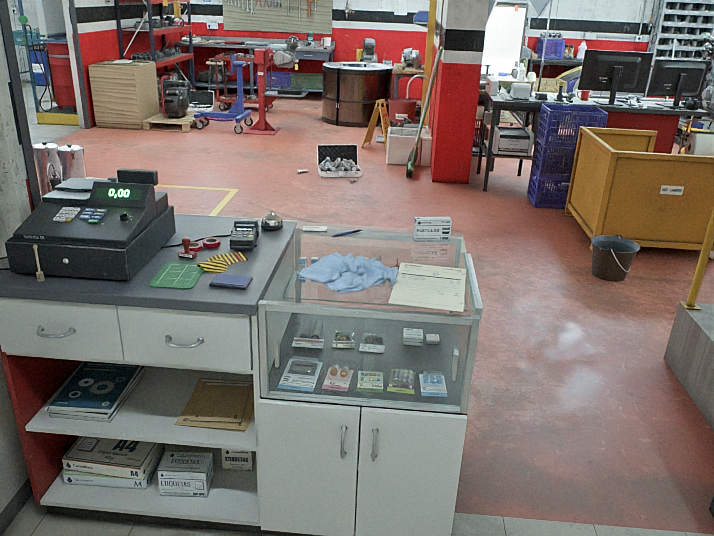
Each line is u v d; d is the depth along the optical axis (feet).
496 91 19.521
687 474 8.279
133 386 7.288
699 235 15.146
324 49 33.691
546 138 17.755
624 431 9.072
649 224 15.140
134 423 6.730
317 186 19.833
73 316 5.879
